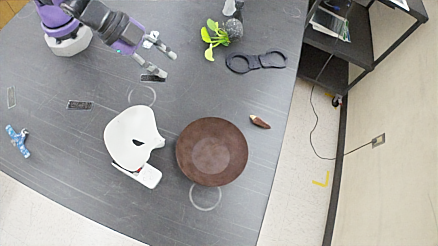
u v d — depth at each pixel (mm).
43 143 525
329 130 1736
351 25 1524
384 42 1436
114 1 758
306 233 1397
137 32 373
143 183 513
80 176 512
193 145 585
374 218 1028
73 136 547
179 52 701
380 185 1078
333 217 1386
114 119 531
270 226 1386
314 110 1788
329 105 1834
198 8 796
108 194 508
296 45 795
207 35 722
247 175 580
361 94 1576
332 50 1374
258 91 687
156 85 643
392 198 960
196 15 779
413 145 939
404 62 1167
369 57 1413
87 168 523
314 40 1374
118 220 489
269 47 768
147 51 686
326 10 1535
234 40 697
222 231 517
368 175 1207
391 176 1021
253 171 586
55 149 525
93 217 481
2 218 1119
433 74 917
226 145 601
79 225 1208
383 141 1168
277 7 869
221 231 516
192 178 516
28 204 1190
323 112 1795
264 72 720
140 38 380
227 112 642
